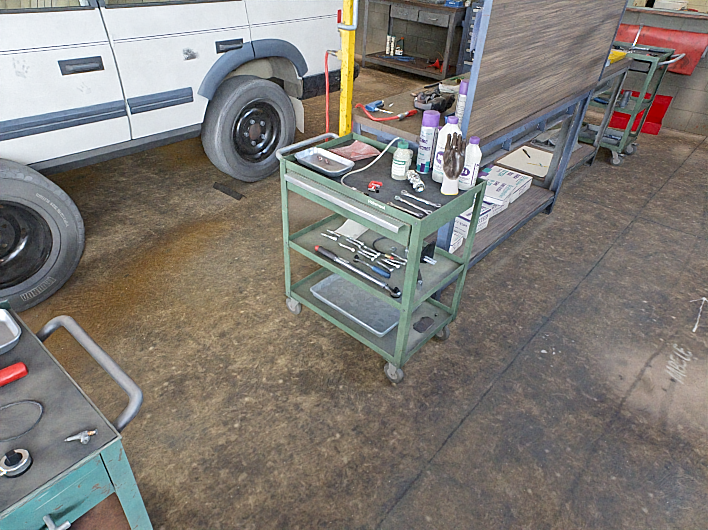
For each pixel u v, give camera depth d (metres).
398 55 6.617
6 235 2.285
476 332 2.398
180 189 3.485
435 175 1.884
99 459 0.859
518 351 2.305
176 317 2.382
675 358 2.325
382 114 2.290
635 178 4.026
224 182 3.613
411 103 2.453
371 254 2.123
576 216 3.442
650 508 1.715
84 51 2.396
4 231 2.271
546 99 2.458
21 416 0.897
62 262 2.395
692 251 3.125
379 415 1.964
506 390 2.106
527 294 2.672
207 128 3.236
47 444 0.853
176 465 1.749
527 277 2.804
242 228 3.093
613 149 4.144
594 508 1.701
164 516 1.604
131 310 2.409
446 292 2.650
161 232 3.006
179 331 2.303
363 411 1.976
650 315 2.578
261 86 3.298
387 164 2.008
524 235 3.193
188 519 1.599
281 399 2.005
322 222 2.323
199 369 2.117
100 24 2.418
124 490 0.944
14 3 2.954
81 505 0.874
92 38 2.406
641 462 1.859
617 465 1.842
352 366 2.173
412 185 1.821
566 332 2.433
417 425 1.934
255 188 3.560
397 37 6.778
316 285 2.348
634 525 1.663
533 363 2.246
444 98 2.281
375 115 2.274
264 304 2.493
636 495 1.750
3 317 1.071
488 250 2.794
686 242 3.214
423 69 6.105
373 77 6.295
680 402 2.108
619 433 1.959
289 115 3.594
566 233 3.240
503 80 2.000
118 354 2.168
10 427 0.878
